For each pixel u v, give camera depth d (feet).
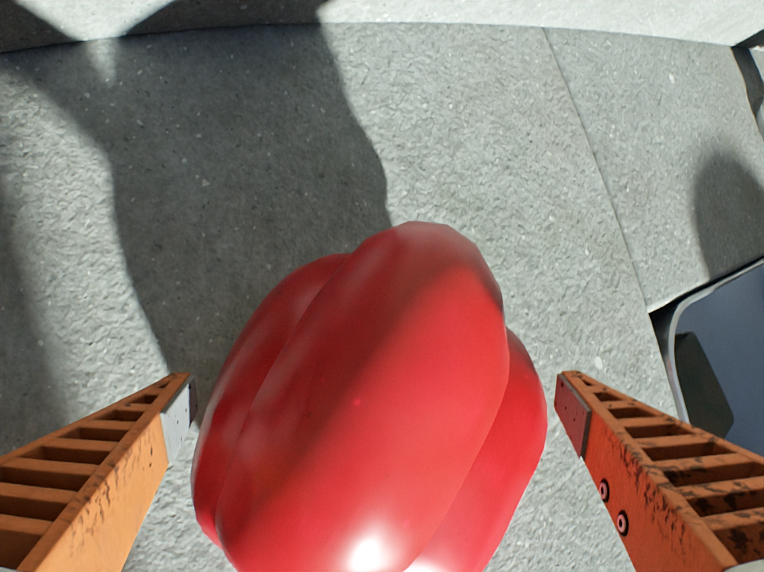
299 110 0.628
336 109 0.650
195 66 0.582
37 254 0.474
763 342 1.813
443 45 0.748
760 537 0.230
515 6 0.757
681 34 1.027
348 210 0.629
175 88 0.567
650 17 0.909
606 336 0.769
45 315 0.468
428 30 0.743
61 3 0.455
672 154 0.943
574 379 0.406
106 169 0.518
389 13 0.685
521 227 0.738
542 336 0.716
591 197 0.815
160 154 0.546
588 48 0.899
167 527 0.476
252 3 0.574
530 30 0.840
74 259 0.489
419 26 0.737
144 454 0.322
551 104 0.821
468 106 0.743
